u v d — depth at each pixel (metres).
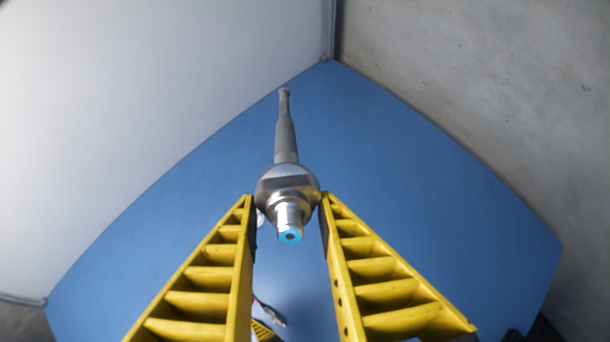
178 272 0.083
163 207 0.753
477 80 0.703
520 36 0.475
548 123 0.560
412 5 0.688
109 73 0.443
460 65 0.719
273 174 0.127
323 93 0.941
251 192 0.769
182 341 0.069
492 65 0.619
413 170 0.784
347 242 0.100
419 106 1.009
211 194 0.770
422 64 0.845
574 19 0.294
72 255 0.632
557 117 0.518
